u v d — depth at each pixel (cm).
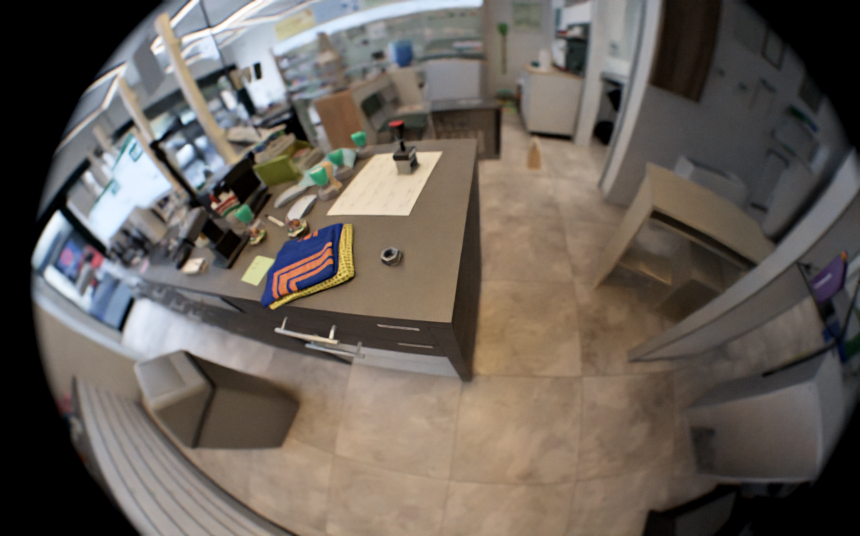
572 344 120.8
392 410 109.4
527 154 228.5
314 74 304.9
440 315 37.0
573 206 179.1
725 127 83.3
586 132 221.2
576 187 193.1
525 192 191.5
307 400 112.5
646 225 164.0
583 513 67.8
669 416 88.3
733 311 48.9
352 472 89.9
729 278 76.3
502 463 90.7
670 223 79.0
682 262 99.1
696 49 45.6
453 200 51.5
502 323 131.7
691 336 71.1
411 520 74.4
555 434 95.9
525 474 86.1
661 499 60.2
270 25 175.8
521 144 242.6
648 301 128.5
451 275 40.8
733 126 78.5
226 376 77.0
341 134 195.8
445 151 65.0
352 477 88.2
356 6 185.7
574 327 126.0
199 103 38.7
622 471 77.5
